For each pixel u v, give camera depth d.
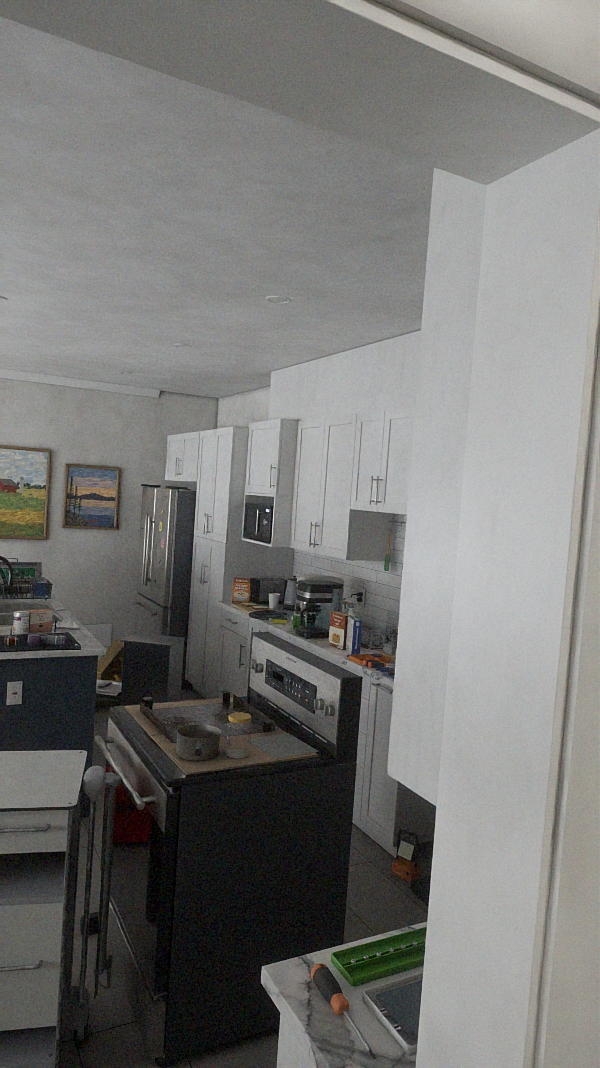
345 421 4.568
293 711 2.677
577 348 0.524
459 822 0.617
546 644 0.539
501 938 0.568
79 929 2.853
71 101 1.804
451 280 0.941
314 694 2.532
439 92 0.482
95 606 7.095
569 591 0.527
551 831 0.538
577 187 0.529
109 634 7.168
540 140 0.536
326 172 2.100
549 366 0.547
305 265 2.965
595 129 0.515
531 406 0.561
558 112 0.496
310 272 3.054
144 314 4.022
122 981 2.472
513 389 0.579
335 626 4.147
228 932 2.249
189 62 0.468
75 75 1.686
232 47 0.449
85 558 7.014
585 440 0.523
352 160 2.014
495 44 0.447
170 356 5.275
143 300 3.716
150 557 6.610
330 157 2.005
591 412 0.523
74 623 4.233
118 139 1.987
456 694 0.626
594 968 0.551
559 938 0.537
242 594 5.476
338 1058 1.113
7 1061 2.047
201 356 5.188
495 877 0.576
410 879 3.371
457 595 0.630
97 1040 2.294
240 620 5.260
